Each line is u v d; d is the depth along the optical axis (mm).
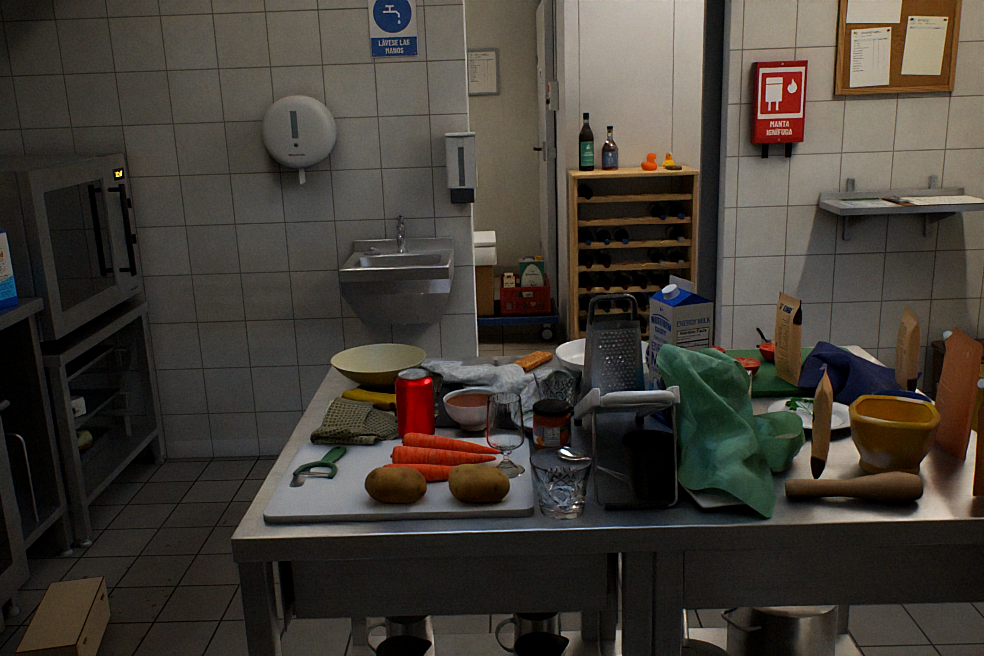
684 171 4784
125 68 3485
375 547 1292
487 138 7033
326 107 3515
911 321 1676
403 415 1590
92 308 3228
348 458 1521
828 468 1447
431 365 1932
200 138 3550
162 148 3561
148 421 3789
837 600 1407
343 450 1533
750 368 1827
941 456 1477
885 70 3444
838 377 1756
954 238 3620
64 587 2625
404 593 1412
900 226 3610
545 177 5994
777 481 1408
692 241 4889
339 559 1298
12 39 3462
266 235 3645
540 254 7262
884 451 1385
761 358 1974
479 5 6782
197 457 3897
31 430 2999
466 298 3704
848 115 3502
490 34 6835
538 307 5396
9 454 3022
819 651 1934
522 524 1300
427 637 2100
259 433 3865
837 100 3488
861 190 3575
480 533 1285
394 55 3458
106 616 2665
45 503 3066
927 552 1385
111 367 3626
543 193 6355
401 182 3586
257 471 3736
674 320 1578
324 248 3656
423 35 3442
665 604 1325
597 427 1652
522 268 5355
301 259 3669
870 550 1385
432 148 3551
